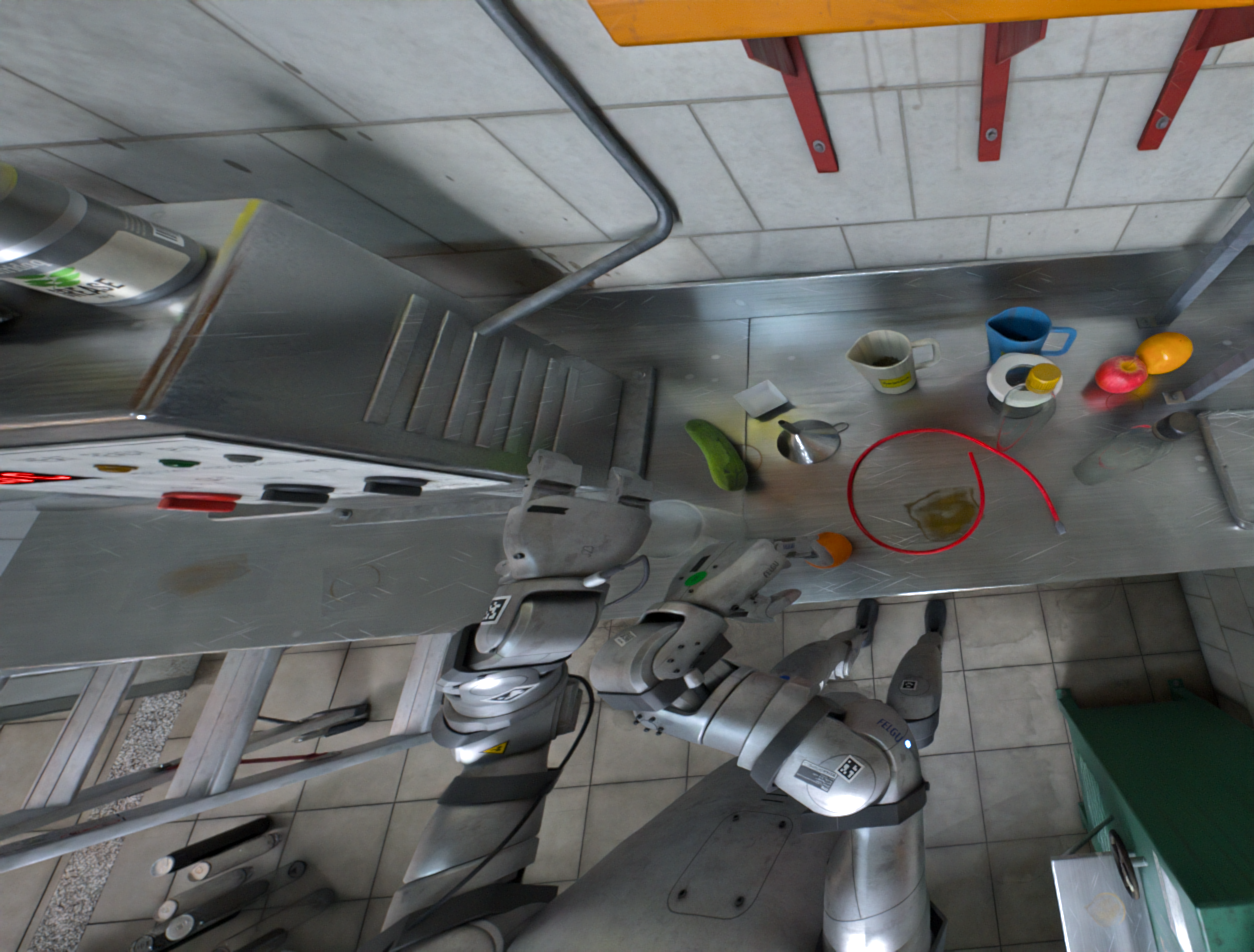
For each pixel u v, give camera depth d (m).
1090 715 1.091
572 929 0.249
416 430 0.357
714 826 0.319
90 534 0.559
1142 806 0.715
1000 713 1.225
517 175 0.409
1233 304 0.659
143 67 0.305
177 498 0.378
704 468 0.578
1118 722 1.038
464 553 0.543
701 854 0.294
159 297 0.261
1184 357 0.550
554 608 0.265
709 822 0.323
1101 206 0.509
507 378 0.444
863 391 0.616
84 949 1.075
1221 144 0.438
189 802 0.728
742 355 0.640
